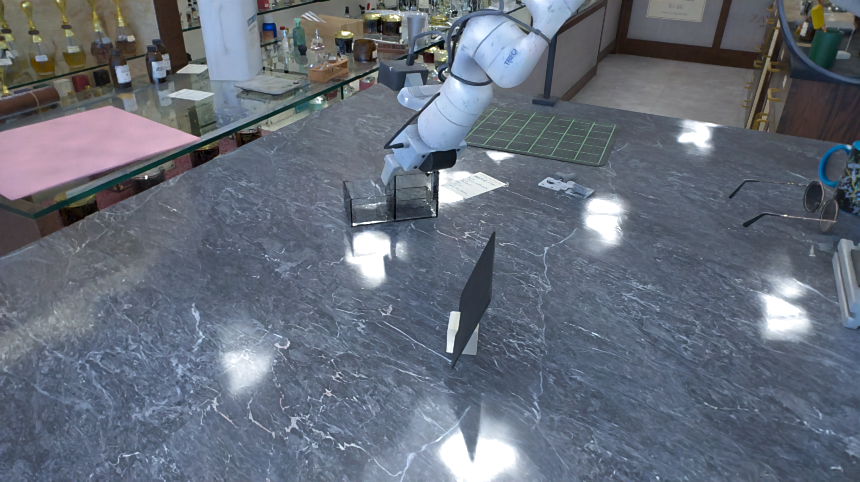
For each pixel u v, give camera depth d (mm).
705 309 820
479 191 1128
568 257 930
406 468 583
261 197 1087
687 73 5481
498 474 579
